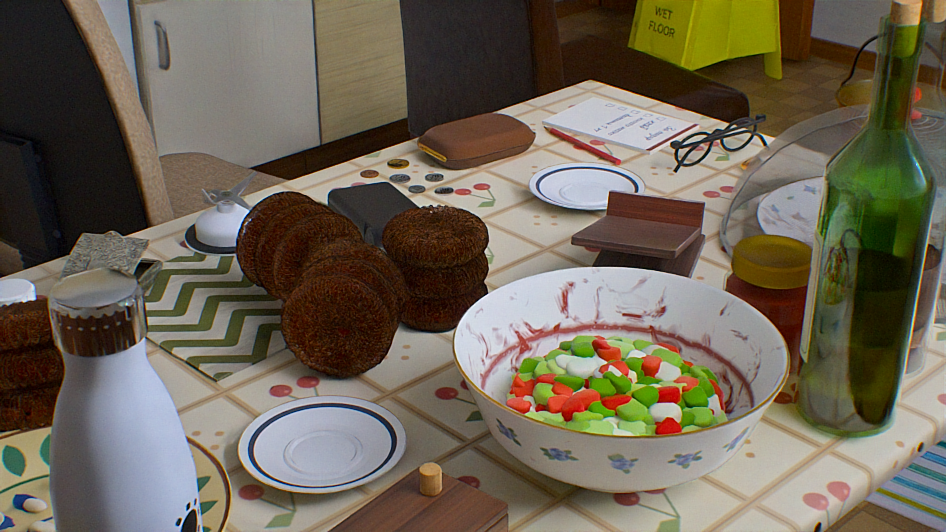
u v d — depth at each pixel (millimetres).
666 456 807
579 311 992
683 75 2464
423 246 1048
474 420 960
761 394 888
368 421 940
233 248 1200
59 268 1181
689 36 3693
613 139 1451
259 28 2949
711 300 964
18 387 902
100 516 617
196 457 881
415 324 1077
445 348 1054
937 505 2074
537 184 1319
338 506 869
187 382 1008
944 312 1107
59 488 622
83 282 603
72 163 1583
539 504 871
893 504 2077
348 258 1018
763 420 961
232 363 1028
